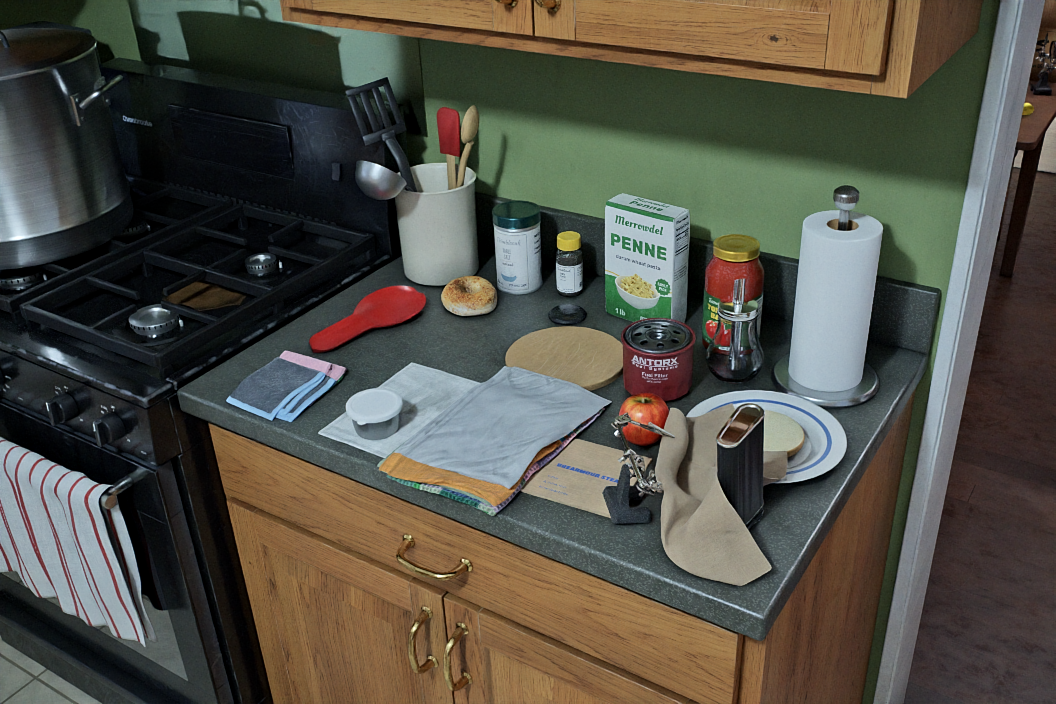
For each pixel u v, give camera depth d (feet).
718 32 3.799
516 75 5.680
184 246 6.567
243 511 5.352
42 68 5.563
